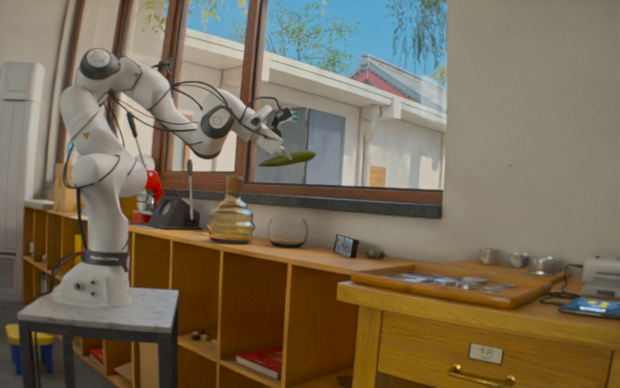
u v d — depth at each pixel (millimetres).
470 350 849
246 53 2299
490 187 1406
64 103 1271
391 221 1639
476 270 1180
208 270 1997
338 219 1790
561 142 1258
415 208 1545
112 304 1219
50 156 4017
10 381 2017
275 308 1839
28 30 3774
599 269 1022
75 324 1059
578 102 1221
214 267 2018
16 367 2116
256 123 1480
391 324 969
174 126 1518
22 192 3478
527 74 1326
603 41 1161
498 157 1390
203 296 1983
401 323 953
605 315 698
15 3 3639
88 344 2548
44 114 3986
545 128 1291
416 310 879
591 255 1188
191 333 1945
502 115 1382
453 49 1494
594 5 1171
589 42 1190
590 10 1181
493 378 814
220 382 1663
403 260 1547
